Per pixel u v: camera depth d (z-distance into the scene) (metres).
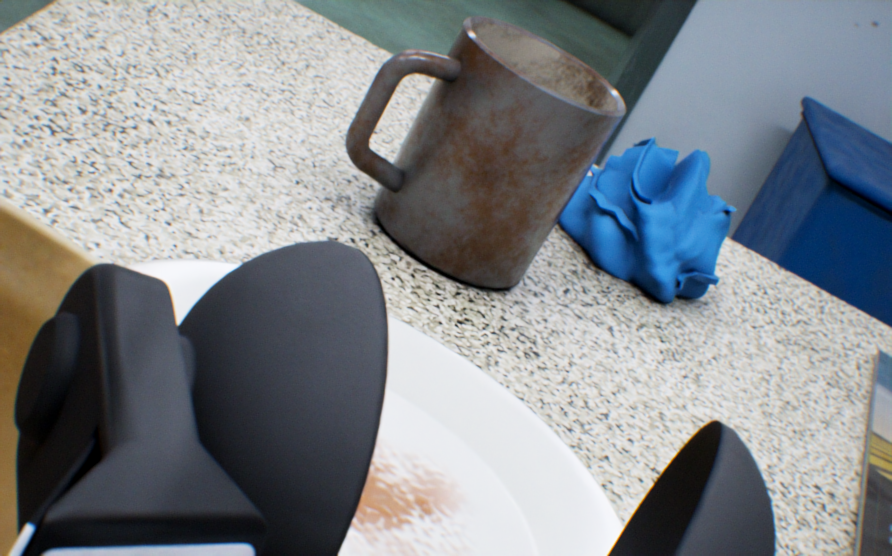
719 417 0.693
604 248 0.776
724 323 0.804
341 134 0.764
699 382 0.717
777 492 0.654
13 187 0.553
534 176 0.655
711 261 0.785
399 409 0.538
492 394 0.559
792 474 0.679
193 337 0.143
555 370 0.649
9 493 0.301
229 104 0.725
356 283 0.140
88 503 0.107
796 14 2.225
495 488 0.524
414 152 0.672
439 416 0.546
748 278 0.890
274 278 0.141
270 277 0.142
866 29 2.222
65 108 0.632
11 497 0.300
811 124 2.073
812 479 0.685
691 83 2.279
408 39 3.819
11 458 0.301
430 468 0.514
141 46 0.733
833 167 1.886
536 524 0.514
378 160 0.666
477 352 0.627
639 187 0.777
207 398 0.136
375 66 0.885
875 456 0.733
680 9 2.235
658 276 0.768
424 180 0.666
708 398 0.706
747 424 0.702
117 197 0.587
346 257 0.144
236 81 0.755
